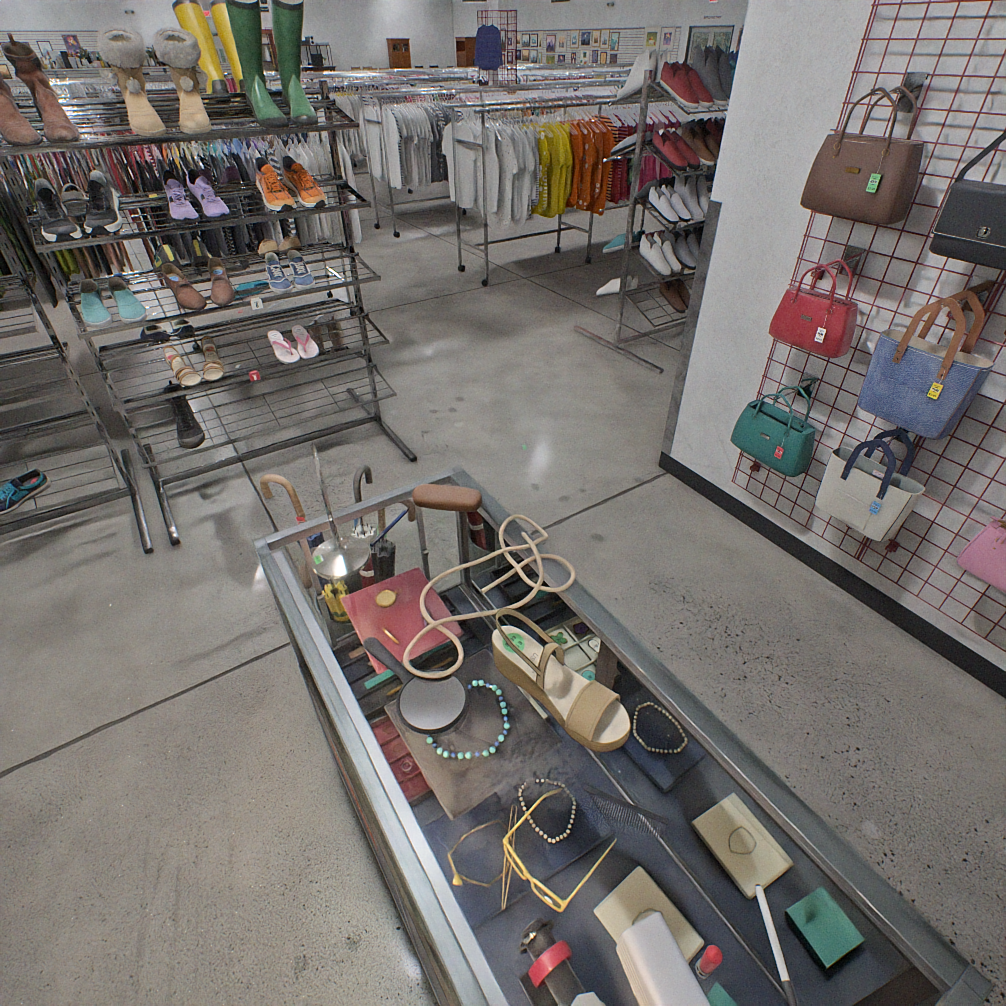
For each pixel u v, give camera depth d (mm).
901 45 1628
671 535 2671
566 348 4294
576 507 2834
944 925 1491
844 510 2042
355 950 1457
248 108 2263
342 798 1751
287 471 3084
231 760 1845
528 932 905
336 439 3329
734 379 2499
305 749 1872
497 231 6933
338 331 3136
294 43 2088
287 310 3151
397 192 8750
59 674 2099
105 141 1886
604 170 5220
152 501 2889
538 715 1116
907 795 1748
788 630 2239
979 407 1772
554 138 4828
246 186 2751
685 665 2116
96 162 8400
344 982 1408
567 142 4814
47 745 1887
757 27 1930
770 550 2589
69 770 1822
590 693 869
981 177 1581
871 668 2102
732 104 2091
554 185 5032
